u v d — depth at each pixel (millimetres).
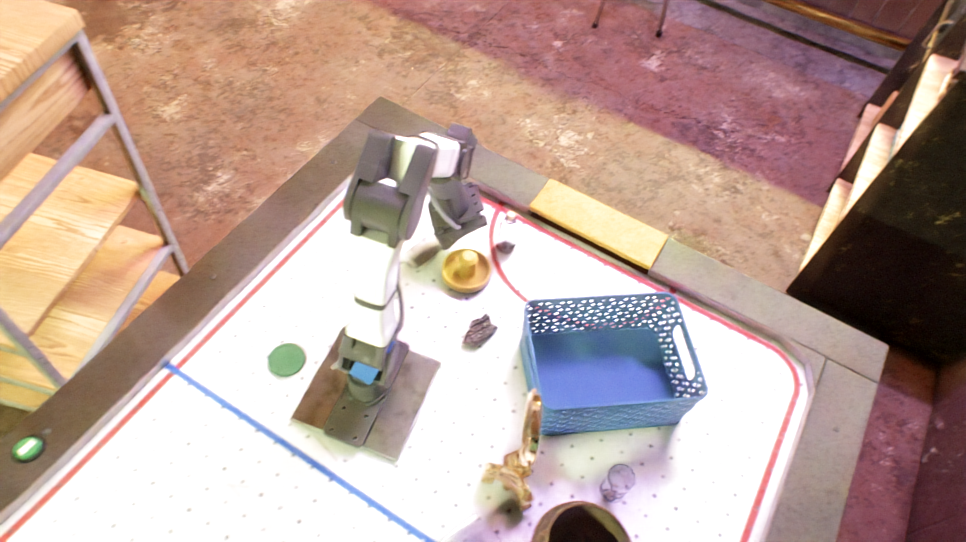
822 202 2597
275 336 1210
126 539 1002
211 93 2673
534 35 3048
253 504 1043
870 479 1979
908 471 2003
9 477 1019
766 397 1218
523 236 1384
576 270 1345
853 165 2499
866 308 2211
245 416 1122
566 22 3121
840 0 3080
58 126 2510
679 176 2617
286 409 1134
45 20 1331
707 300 1312
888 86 2749
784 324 1284
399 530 1039
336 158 1436
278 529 1026
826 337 1275
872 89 3013
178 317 1191
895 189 1886
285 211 1344
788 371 1252
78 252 1640
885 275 2090
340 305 1256
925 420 2103
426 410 1152
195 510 1032
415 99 2748
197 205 2353
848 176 2539
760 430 1181
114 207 1725
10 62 1256
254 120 2608
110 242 1929
